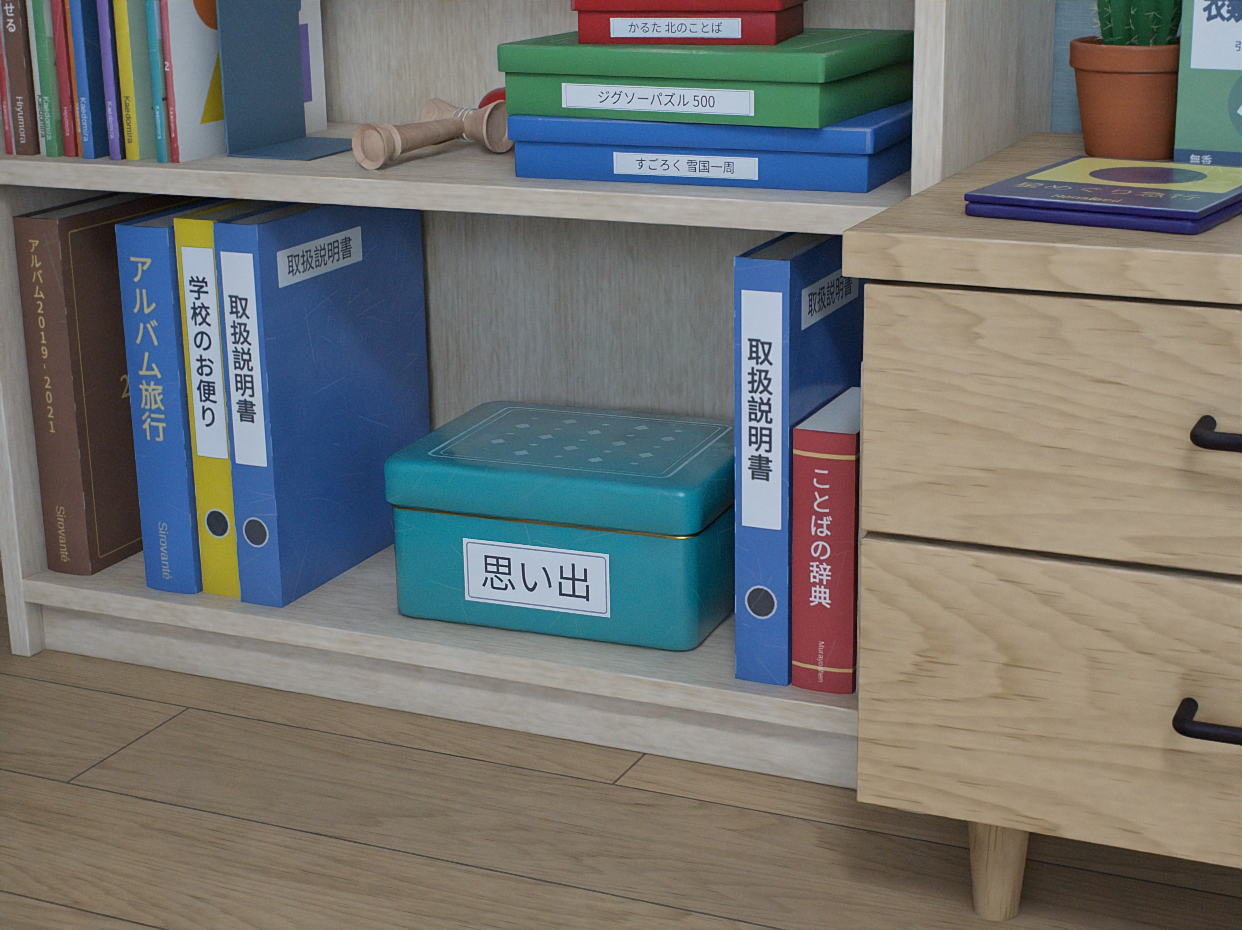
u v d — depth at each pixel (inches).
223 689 66.29
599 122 57.21
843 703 57.30
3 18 64.14
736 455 57.29
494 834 56.16
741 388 56.67
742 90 55.05
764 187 56.06
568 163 58.10
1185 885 52.70
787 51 54.39
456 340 72.18
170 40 61.87
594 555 61.14
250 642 66.11
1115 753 46.02
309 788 59.14
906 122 57.27
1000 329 44.55
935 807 48.24
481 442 64.52
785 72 54.18
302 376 65.07
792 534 57.60
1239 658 44.27
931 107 51.48
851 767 58.23
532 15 67.70
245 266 62.49
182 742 62.37
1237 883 52.74
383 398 69.68
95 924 51.80
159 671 67.85
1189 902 51.85
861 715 48.42
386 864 54.60
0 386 66.63
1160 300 43.34
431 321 72.41
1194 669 44.75
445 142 66.21
